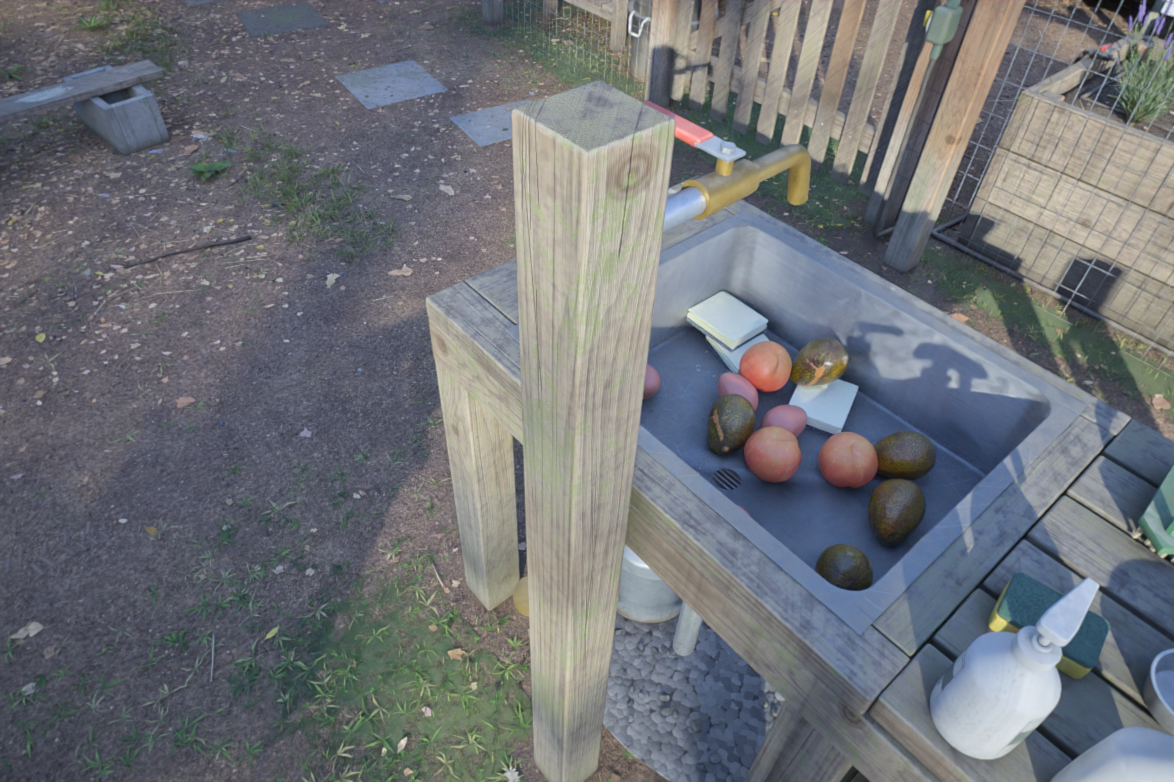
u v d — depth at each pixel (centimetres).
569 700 113.1
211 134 318.8
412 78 362.8
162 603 169.1
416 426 208.1
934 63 228.3
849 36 265.2
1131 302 242.0
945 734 71.6
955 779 71.3
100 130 308.8
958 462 120.9
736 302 139.2
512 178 301.2
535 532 91.1
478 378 114.7
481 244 269.1
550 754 134.4
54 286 246.1
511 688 158.0
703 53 317.2
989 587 84.2
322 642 163.6
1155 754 58.2
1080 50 413.0
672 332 138.6
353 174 300.0
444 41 396.0
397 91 352.6
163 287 247.2
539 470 81.9
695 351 137.6
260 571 175.4
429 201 287.8
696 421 125.5
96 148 308.6
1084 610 61.7
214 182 293.1
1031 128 241.9
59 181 290.6
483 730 151.6
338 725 151.7
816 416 123.3
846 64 270.7
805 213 289.3
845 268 124.8
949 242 275.8
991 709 65.5
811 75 283.3
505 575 165.4
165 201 282.8
